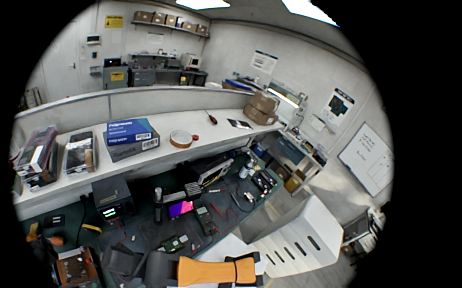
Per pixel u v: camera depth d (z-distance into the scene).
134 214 0.635
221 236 0.703
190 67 3.236
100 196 0.486
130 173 0.732
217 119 0.746
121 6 1.509
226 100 0.856
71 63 1.770
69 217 0.510
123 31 1.999
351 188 1.624
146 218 0.668
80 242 0.457
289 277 1.160
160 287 0.191
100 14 1.399
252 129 0.776
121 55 2.407
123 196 0.523
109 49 2.130
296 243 0.870
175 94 0.618
